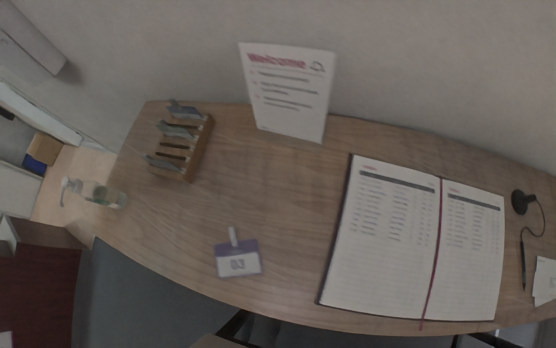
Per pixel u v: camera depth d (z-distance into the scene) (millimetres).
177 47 338
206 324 1074
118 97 569
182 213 396
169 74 427
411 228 324
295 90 307
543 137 236
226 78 418
